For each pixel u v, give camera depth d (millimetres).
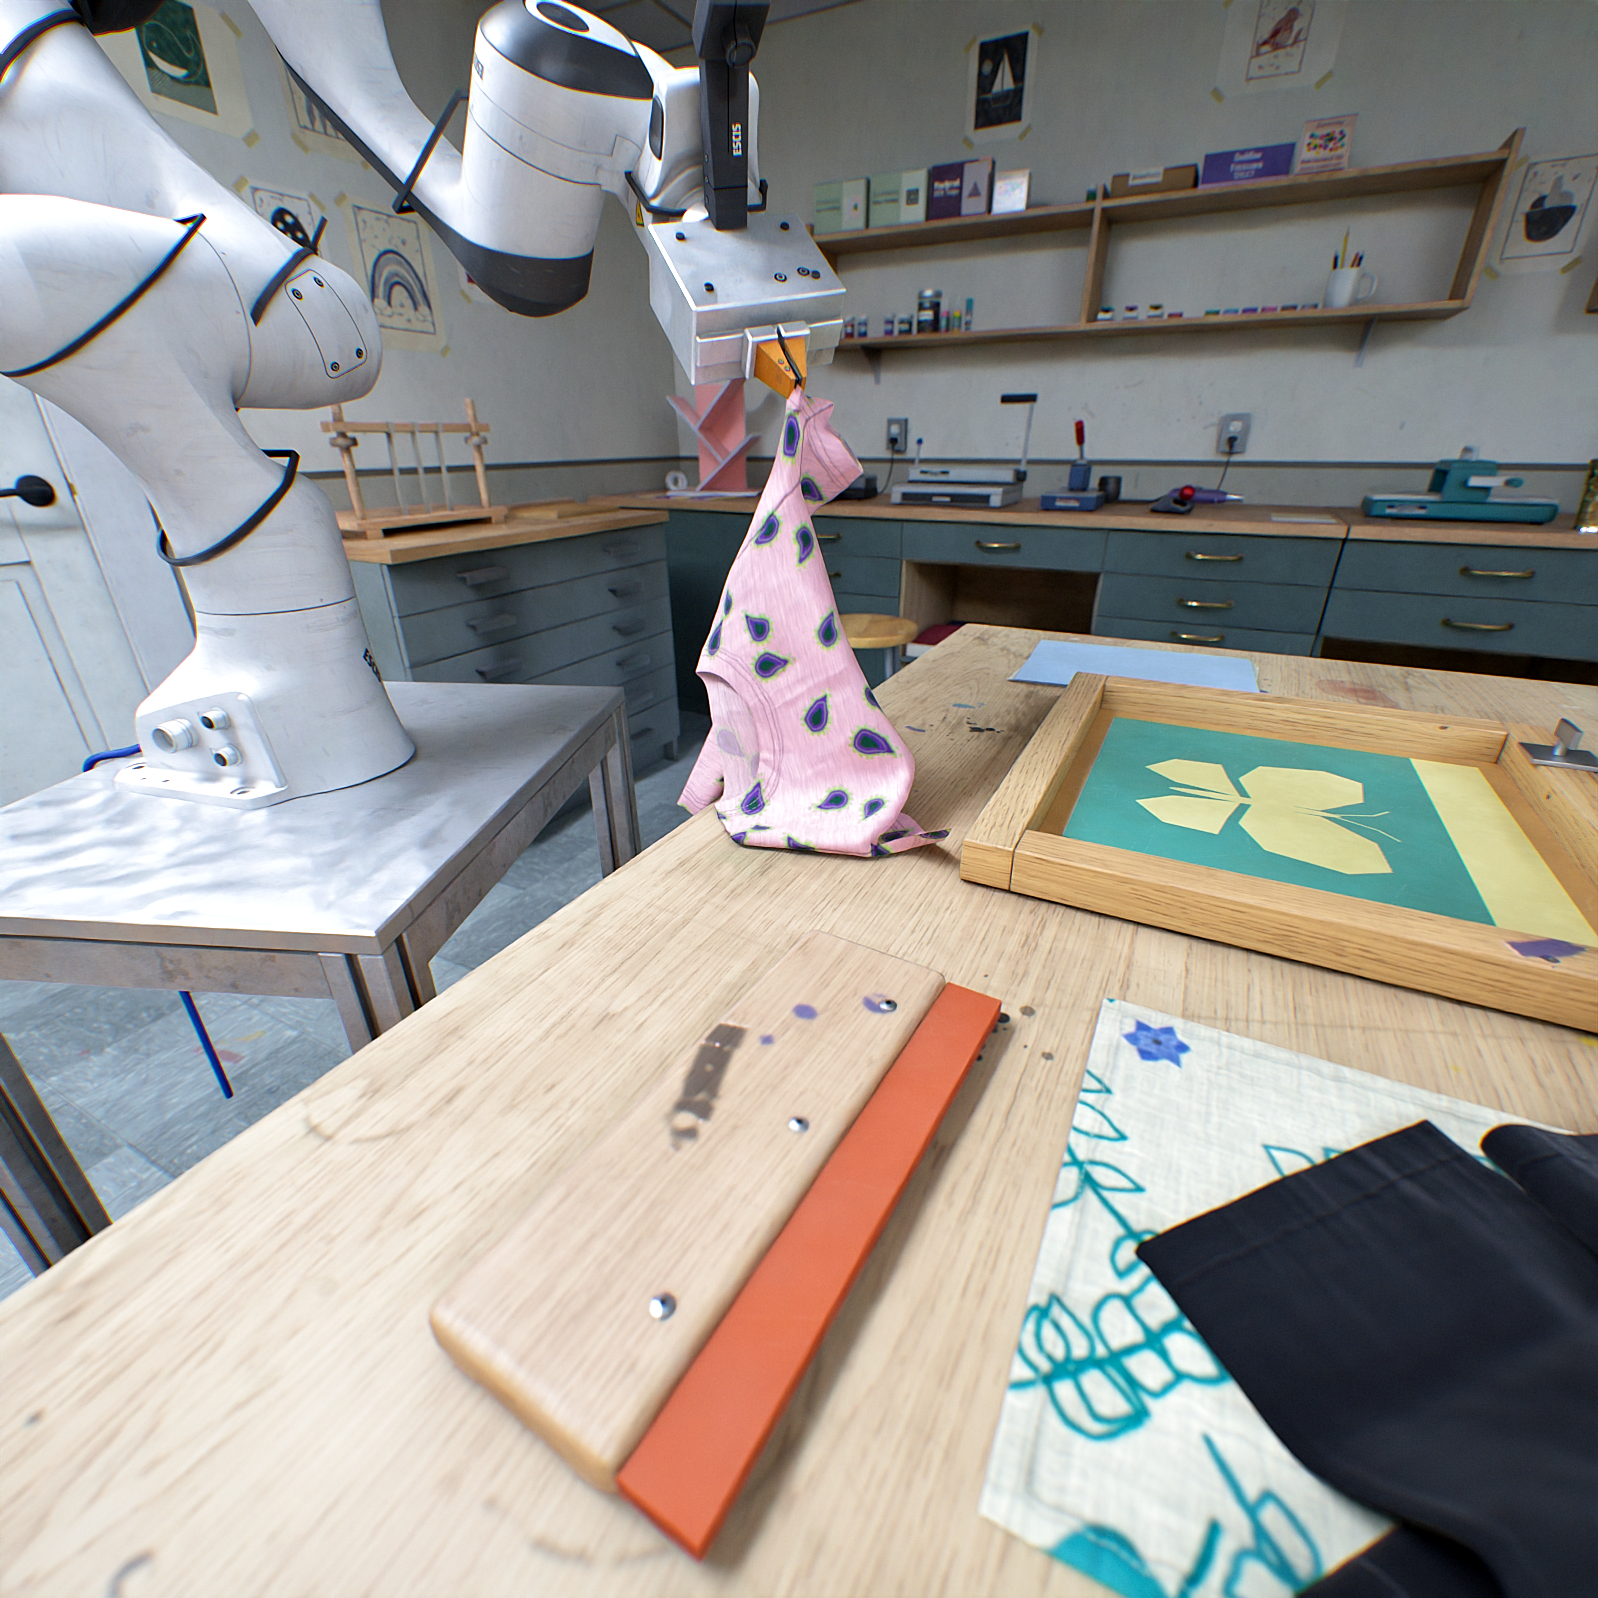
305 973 461
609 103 503
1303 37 2164
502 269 563
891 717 784
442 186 567
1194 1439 220
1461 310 2096
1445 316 2213
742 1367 225
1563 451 2243
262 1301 257
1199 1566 195
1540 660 2377
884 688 873
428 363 2395
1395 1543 188
